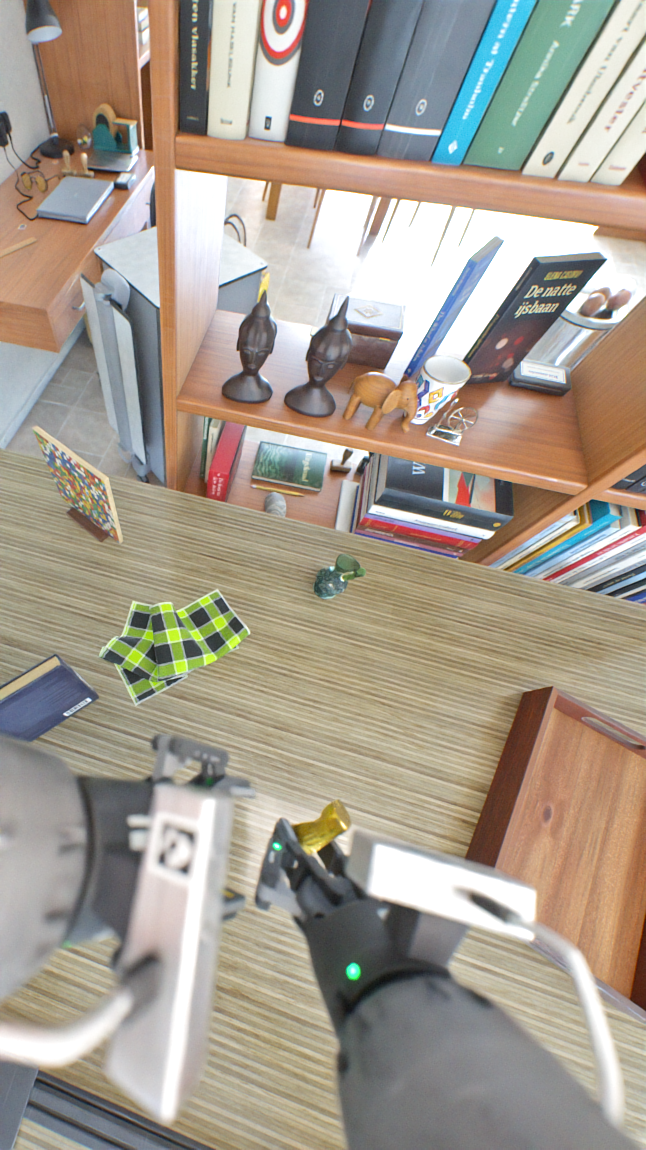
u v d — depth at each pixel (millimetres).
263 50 369
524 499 785
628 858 571
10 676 701
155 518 844
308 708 678
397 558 803
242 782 283
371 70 356
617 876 562
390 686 694
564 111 348
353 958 198
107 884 150
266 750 650
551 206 391
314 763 642
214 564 797
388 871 185
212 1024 511
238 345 651
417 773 635
